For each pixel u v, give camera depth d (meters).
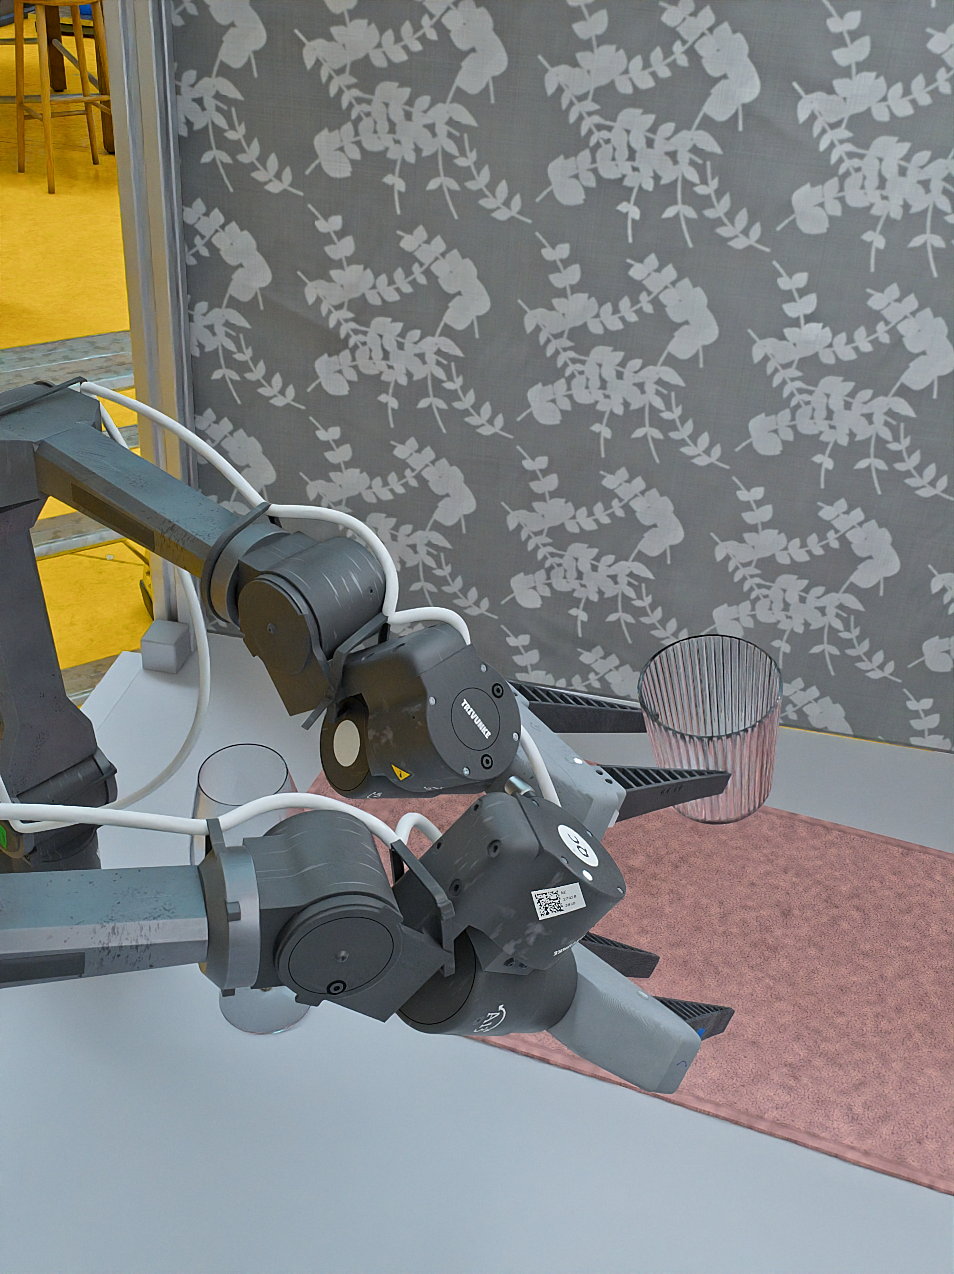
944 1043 1.000
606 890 0.565
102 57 5.348
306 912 0.524
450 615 0.691
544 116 1.055
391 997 0.562
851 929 1.092
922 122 1.006
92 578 3.081
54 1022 0.970
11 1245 0.829
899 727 1.296
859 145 1.023
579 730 0.833
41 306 4.436
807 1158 0.916
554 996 0.624
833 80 1.002
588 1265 0.842
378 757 0.647
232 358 1.219
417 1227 0.856
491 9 1.020
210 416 1.255
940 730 1.289
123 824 0.542
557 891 0.557
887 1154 0.918
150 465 0.752
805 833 1.185
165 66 1.074
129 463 0.751
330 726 0.697
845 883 1.136
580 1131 0.922
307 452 1.256
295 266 1.160
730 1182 0.897
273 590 0.652
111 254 4.897
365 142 1.092
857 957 1.067
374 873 0.547
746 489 1.193
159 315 1.165
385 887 0.546
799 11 0.982
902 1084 0.967
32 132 6.199
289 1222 0.853
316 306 1.176
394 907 0.541
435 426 1.217
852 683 1.280
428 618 0.688
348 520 0.694
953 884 1.143
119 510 0.727
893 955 1.071
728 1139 0.924
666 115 1.037
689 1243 0.858
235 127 1.105
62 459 0.751
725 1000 1.021
